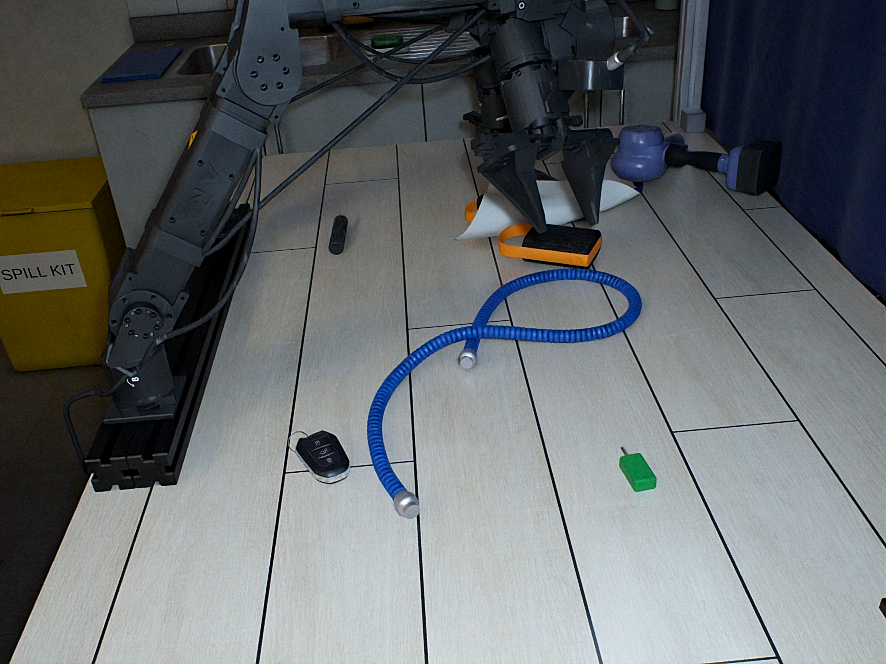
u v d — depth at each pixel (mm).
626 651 650
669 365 969
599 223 1301
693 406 902
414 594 710
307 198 1463
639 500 787
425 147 1644
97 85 2257
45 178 2685
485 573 725
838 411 879
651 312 1069
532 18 799
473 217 1294
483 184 1465
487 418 907
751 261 1166
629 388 936
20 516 2196
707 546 734
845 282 1101
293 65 748
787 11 1252
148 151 2285
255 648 674
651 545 739
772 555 721
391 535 770
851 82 1091
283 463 866
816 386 917
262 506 814
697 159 1320
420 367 998
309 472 851
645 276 1150
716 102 1579
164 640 687
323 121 2276
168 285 827
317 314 1120
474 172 1515
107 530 799
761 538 738
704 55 1580
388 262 1236
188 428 904
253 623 696
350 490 825
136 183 2328
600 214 1329
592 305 1094
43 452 2419
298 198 1466
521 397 935
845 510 760
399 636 675
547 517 776
